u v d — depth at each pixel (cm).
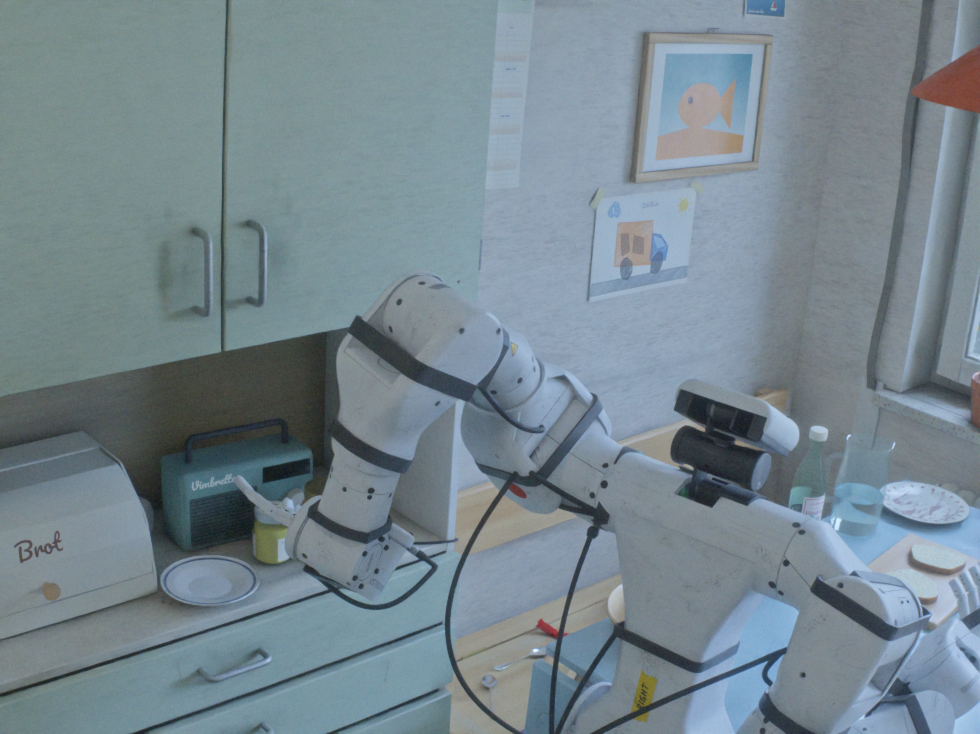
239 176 145.8
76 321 137.2
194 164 141.3
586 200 240.3
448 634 147.0
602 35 229.6
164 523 185.6
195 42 136.3
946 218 277.7
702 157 257.9
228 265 148.7
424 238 167.7
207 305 144.5
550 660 246.6
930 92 180.1
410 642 190.7
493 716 151.4
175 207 141.4
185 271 144.9
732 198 270.5
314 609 174.9
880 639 124.8
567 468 150.8
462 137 166.6
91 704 153.8
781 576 134.4
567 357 250.4
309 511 141.5
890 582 132.8
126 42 130.7
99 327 139.5
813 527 135.3
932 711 151.5
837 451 303.6
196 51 136.8
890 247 280.2
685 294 269.5
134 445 188.0
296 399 206.4
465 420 149.7
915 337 283.9
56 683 150.4
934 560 227.1
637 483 146.7
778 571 134.6
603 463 150.2
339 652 180.8
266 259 148.0
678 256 263.5
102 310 139.1
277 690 175.7
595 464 150.4
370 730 190.4
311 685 179.0
